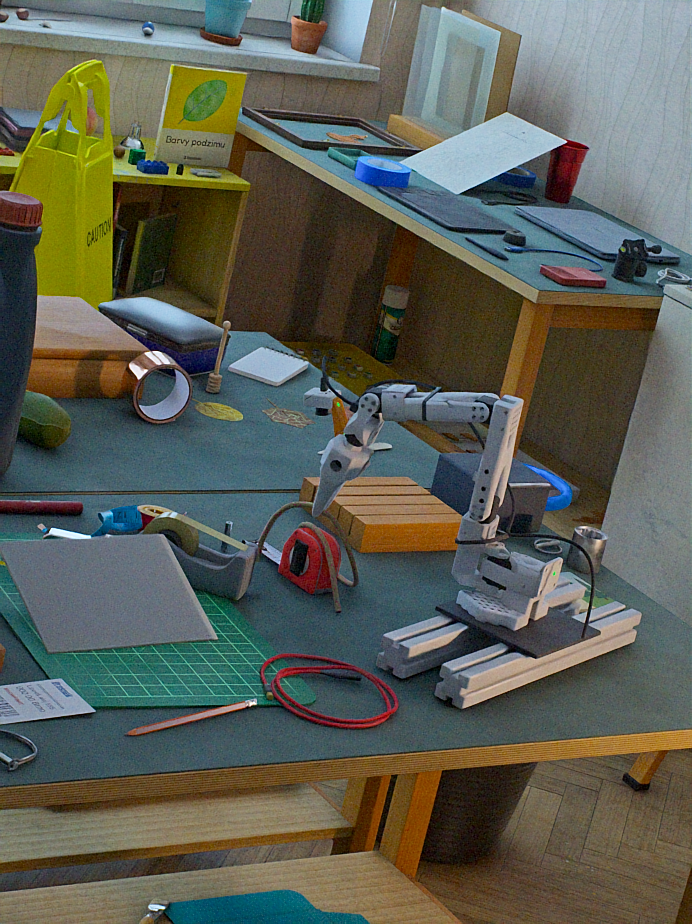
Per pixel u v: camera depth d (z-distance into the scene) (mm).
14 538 2935
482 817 4026
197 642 2765
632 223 5482
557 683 2891
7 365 3049
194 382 3675
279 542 3126
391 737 2649
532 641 2861
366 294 6266
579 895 4063
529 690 2853
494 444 2862
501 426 2855
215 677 2686
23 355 3063
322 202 6083
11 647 2651
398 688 2776
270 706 2653
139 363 3445
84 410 3443
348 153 5458
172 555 2848
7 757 2384
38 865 3381
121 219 5769
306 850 4001
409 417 2892
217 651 2753
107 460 3272
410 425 5505
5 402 3071
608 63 5549
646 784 4501
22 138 5309
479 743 2684
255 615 2884
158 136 5491
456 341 6020
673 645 3090
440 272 6074
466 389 5987
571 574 3240
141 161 5385
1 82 5491
